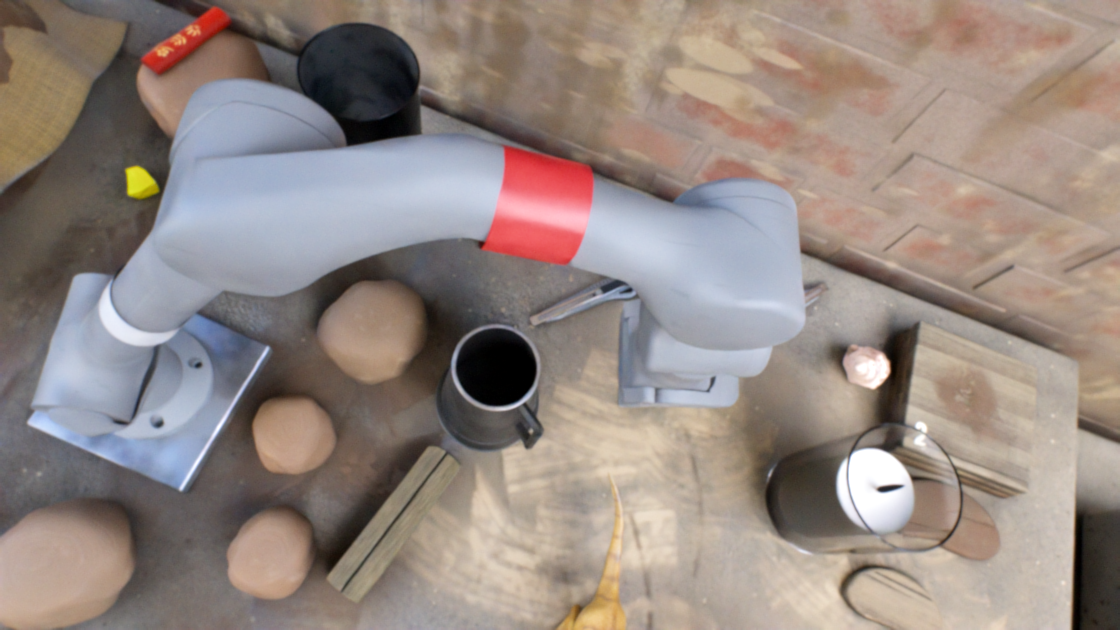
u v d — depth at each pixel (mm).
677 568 676
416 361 702
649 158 799
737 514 705
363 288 654
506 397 697
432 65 776
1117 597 838
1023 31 518
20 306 657
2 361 637
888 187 713
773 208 318
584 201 273
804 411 757
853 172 712
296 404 620
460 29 710
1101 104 551
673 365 390
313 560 607
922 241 775
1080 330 828
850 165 704
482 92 790
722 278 300
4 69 632
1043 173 632
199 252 263
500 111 815
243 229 252
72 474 615
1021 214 686
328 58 613
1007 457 732
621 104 729
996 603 718
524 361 671
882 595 687
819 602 687
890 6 535
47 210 692
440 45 742
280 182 250
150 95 672
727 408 743
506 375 705
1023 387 766
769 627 671
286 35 812
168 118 677
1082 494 960
